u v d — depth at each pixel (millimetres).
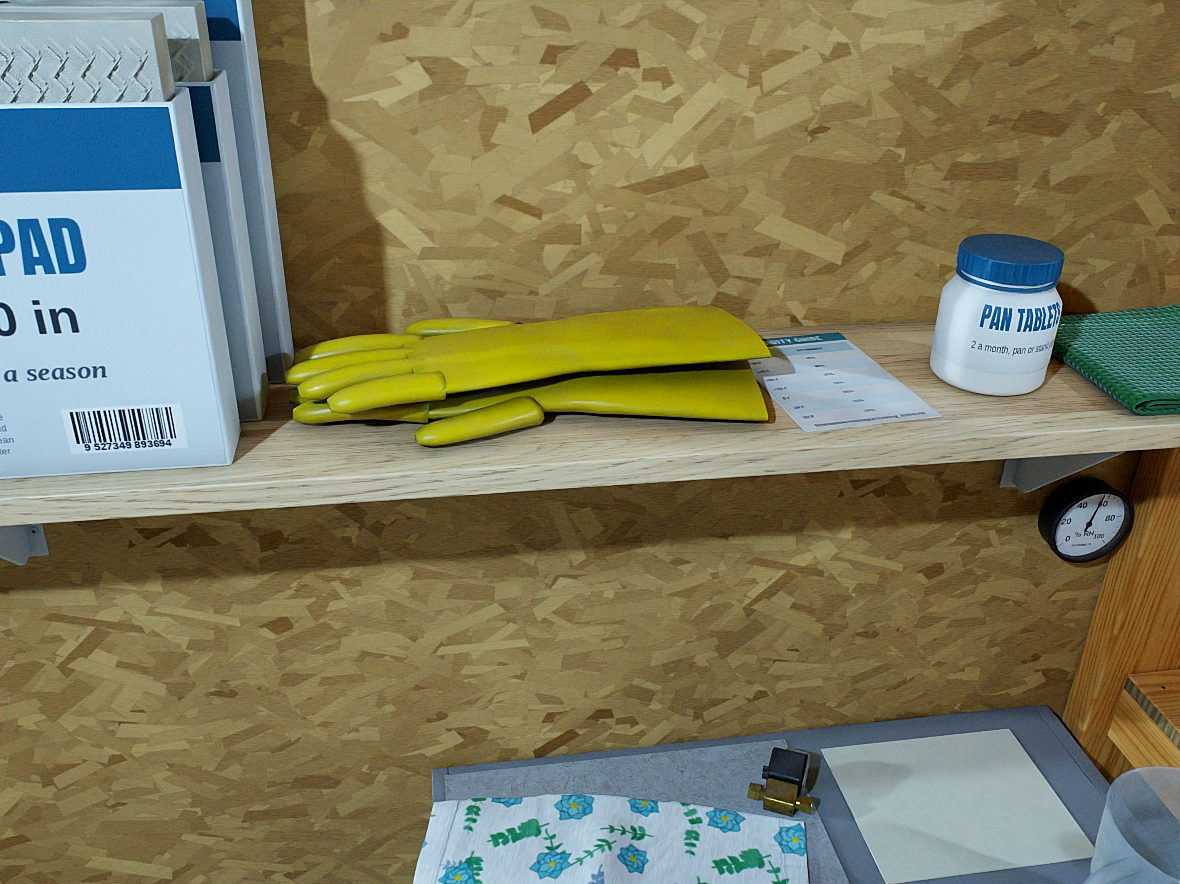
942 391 753
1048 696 1113
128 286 579
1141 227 869
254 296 687
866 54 766
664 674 1012
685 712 1040
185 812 995
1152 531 974
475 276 796
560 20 721
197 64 592
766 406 726
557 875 899
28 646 883
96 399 606
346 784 1012
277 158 733
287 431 679
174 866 1025
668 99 758
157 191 558
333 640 931
